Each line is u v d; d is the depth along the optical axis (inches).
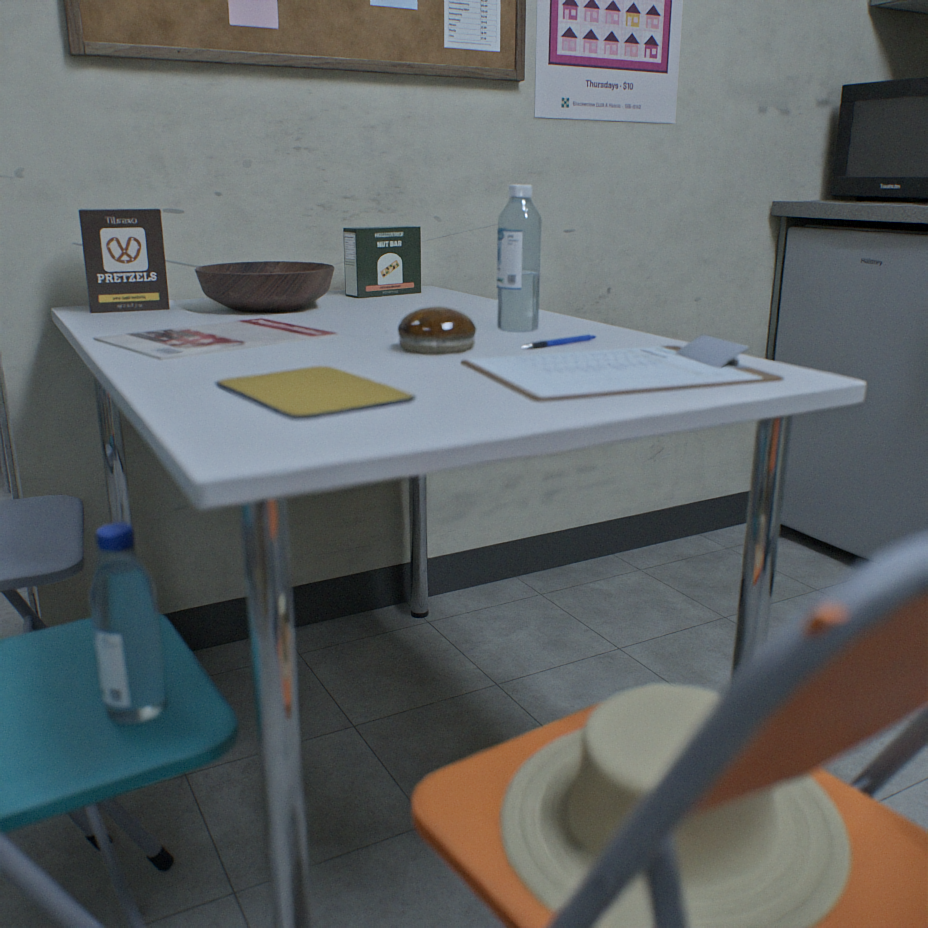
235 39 64.75
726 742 15.77
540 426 33.33
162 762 33.64
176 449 30.35
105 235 59.92
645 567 93.17
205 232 67.91
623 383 39.59
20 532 55.17
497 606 84.56
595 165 82.79
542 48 77.07
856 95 90.52
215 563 75.27
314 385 38.79
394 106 72.31
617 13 79.63
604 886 19.08
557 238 82.90
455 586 87.61
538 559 91.70
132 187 64.67
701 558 95.43
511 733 65.15
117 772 32.90
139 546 71.81
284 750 33.51
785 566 93.50
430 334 46.21
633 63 81.77
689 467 98.67
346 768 61.19
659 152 85.81
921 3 91.28
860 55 94.88
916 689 20.45
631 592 87.52
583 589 88.13
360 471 29.74
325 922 48.41
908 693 20.22
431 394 38.22
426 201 75.78
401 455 30.32
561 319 58.84
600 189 83.73
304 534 78.51
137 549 71.79
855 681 17.23
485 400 37.22
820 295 91.29
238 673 72.90
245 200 68.69
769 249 95.89
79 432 67.35
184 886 50.81
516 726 65.99
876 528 89.39
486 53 74.19
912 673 18.73
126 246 60.58
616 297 87.88
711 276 92.99
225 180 67.61
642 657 75.59
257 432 32.41
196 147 66.02
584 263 85.05
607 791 27.87
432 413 35.12
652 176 86.16
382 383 40.24
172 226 66.67
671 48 83.29
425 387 39.50
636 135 84.07
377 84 71.19
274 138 68.51
